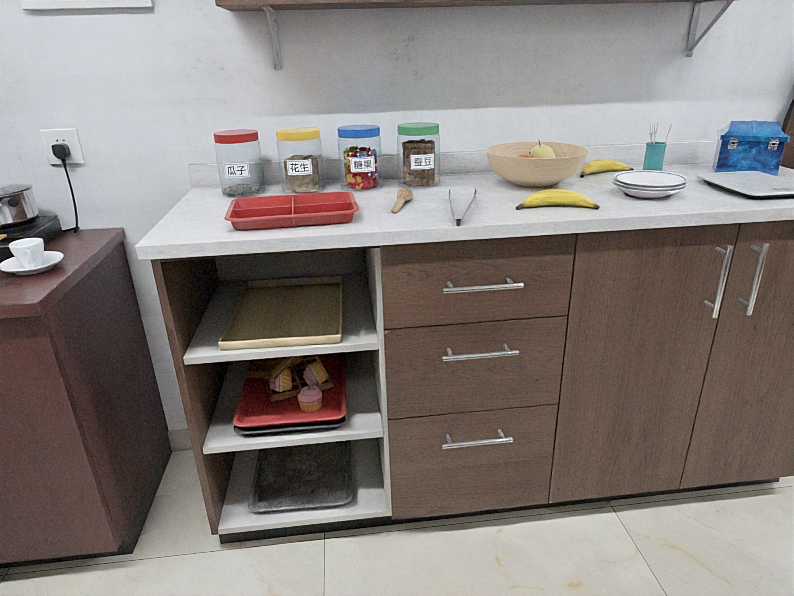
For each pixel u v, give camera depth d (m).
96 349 1.331
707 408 1.407
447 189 1.404
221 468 1.484
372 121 1.493
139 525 1.517
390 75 1.452
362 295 1.495
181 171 1.487
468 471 1.397
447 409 1.313
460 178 1.518
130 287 1.569
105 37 1.342
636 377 1.341
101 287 1.383
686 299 1.268
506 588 1.339
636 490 1.493
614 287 1.234
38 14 1.307
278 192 1.421
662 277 1.238
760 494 1.594
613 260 1.206
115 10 1.322
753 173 1.401
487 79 1.484
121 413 1.448
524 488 1.443
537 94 1.515
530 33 1.451
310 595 1.335
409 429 1.324
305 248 1.093
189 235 1.104
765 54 1.544
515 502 1.459
